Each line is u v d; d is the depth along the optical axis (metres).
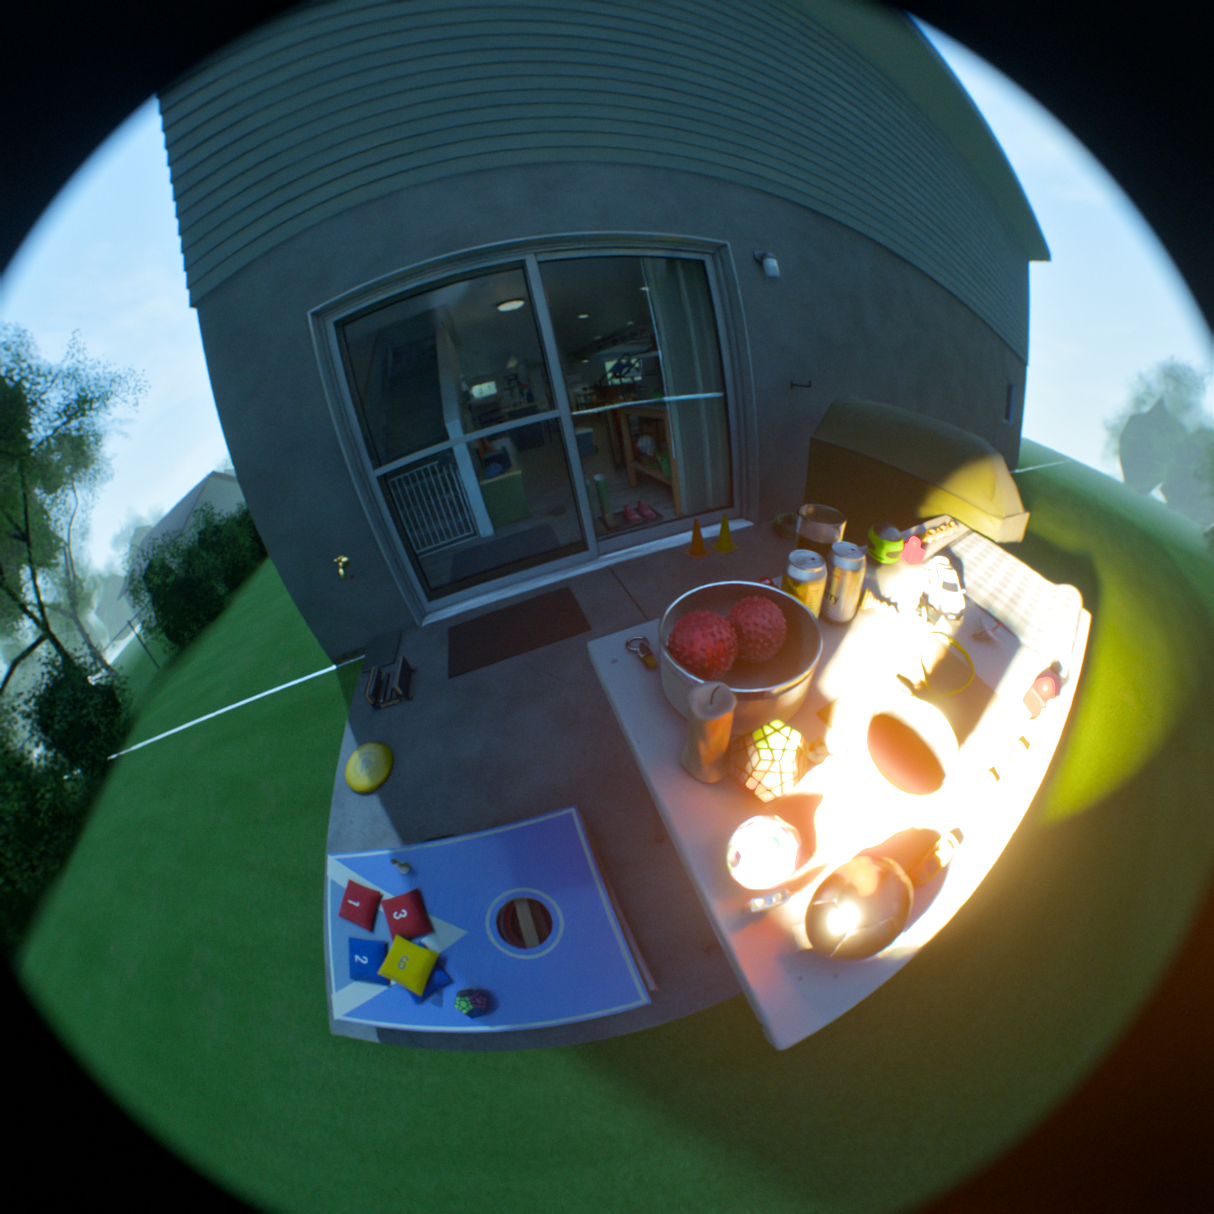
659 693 0.474
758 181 0.869
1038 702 0.213
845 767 0.209
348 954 0.537
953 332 1.659
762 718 0.371
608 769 1.183
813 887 0.230
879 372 1.903
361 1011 0.388
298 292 0.830
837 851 0.224
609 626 1.805
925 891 0.168
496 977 0.542
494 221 0.964
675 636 0.420
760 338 1.654
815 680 0.429
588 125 0.576
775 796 0.292
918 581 0.530
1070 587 0.298
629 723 0.445
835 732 0.358
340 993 0.418
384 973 0.477
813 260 1.292
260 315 0.795
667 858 0.891
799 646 0.438
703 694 0.325
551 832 0.883
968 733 0.271
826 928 0.160
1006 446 3.029
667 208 1.049
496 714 1.471
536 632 1.859
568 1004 0.478
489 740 1.365
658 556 2.272
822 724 0.374
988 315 1.435
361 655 2.117
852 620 0.498
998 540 0.593
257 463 1.264
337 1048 0.320
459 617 2.132
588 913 0.681
